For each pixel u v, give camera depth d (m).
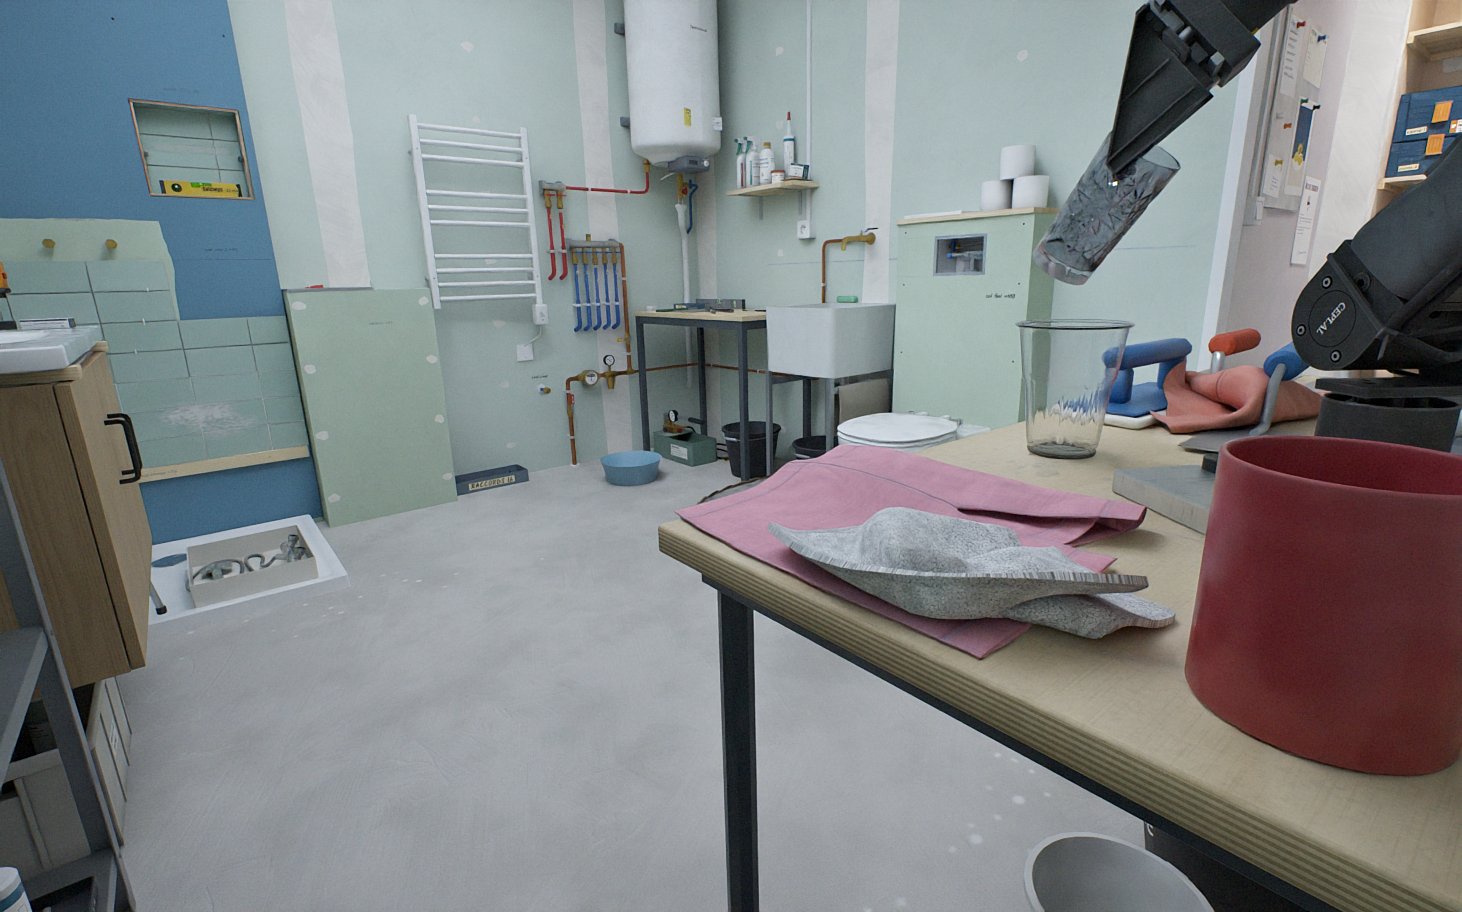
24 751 1.385
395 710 1.563
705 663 1.722
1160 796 0.235
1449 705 0.218
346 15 2.662
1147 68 0.487
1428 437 0.384
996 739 0.305
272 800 1.298
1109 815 1.213
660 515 2.807
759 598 0.395
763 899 1.066
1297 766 0.231
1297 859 0.207
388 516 2.877
